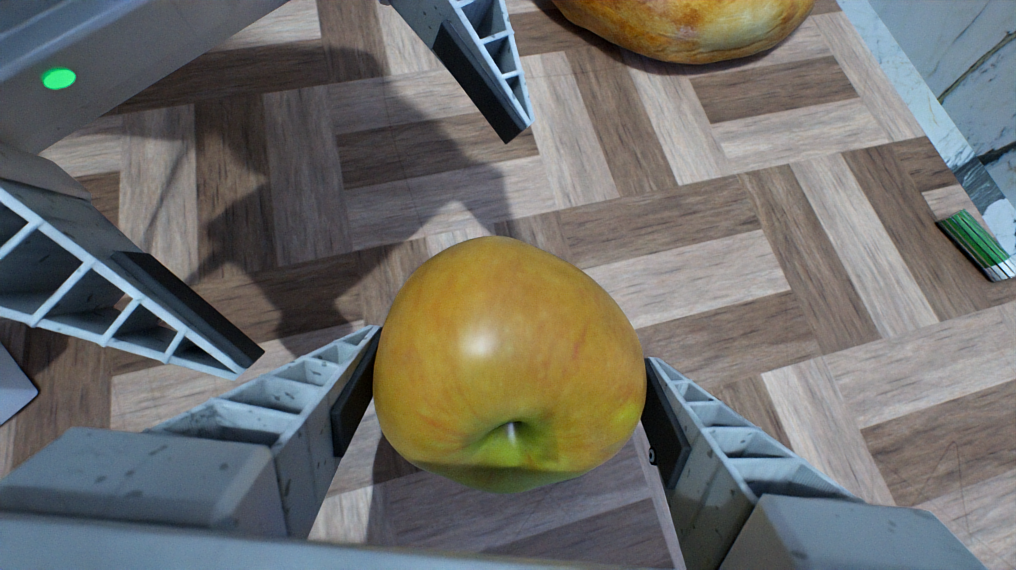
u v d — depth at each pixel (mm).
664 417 92
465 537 193
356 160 254
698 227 256
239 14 101
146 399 202
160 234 230
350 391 84
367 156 256
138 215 233
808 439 219
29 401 198
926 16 303
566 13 287
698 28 263
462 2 94
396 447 89
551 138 270
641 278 242
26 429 194
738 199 265
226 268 226
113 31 74
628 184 263
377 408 89
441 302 80
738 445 84
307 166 250
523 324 78
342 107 266
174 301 79
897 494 213
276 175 247
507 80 103
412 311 82
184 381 206
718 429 81
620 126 277
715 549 71
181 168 244
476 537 193
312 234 236
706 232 255
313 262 231
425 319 79
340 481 197
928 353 240
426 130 265
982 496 216
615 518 200
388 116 266
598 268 242
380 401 87
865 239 262
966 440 225
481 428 82
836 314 244
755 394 225
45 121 80
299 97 266
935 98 308
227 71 269
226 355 82
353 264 232
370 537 190
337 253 234
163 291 78
